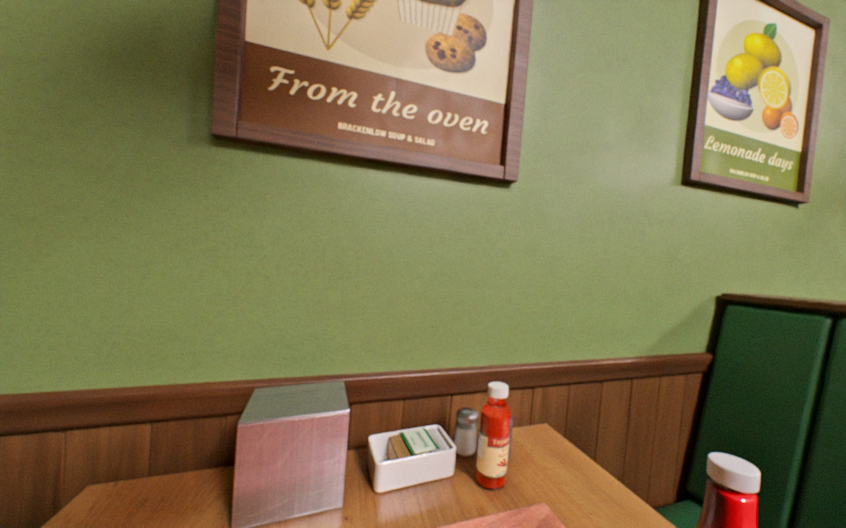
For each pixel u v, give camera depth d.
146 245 0.435
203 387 0.450
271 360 0.493
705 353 0.809
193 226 0.451
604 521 0.392
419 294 0.564
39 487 0.409
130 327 0.434
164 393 0.434
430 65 0.542
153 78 0.427
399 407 0.559
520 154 0.614
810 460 0.609
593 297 0.691
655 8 0.702
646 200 0.725
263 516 0.359
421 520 0.378
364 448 0.516
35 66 0.390
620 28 0.674
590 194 0.673
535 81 0.615
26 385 0.403
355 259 0.525
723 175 0.798
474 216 0.590
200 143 0.448
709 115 0.769
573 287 0.672
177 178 0.442
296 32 0.474
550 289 0.654
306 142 0.472
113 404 0.418
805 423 0.626
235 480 0.346
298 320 0.502
